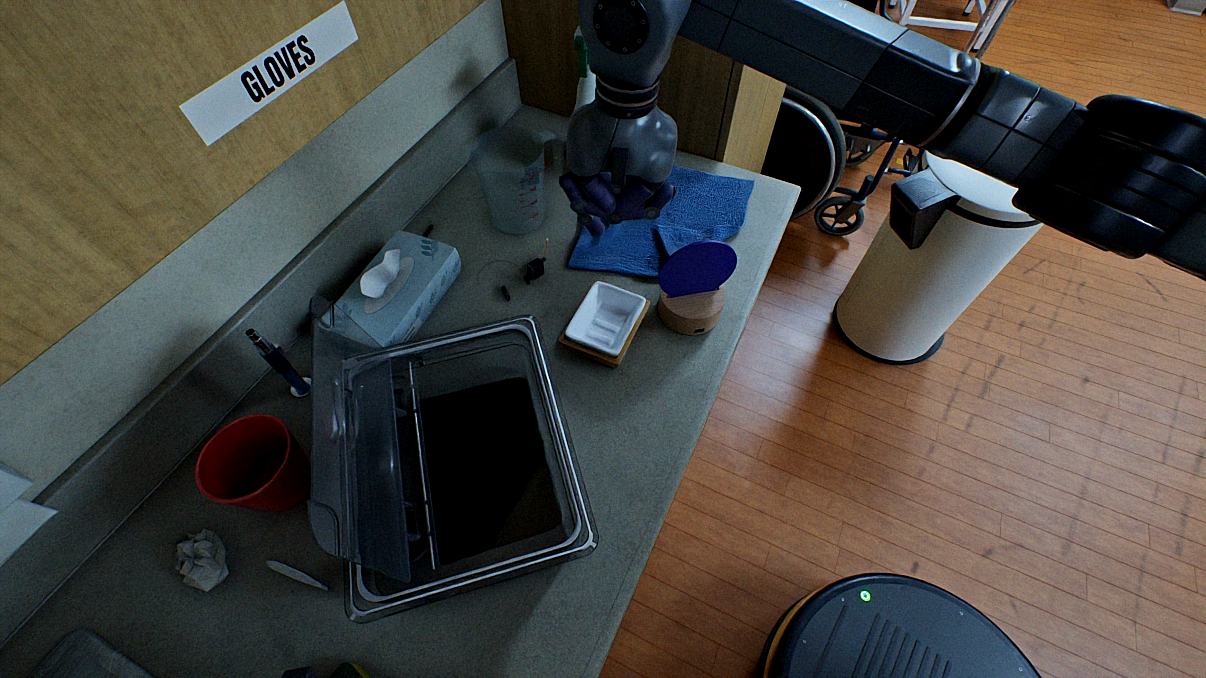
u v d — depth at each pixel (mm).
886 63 450
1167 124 391
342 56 373
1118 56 2931
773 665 1170
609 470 722
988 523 1567
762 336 1930
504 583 644
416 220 981
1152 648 1395
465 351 709
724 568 1501
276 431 681
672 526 1565
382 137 873
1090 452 1687
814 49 462
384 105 852
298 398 782
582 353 800
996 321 1964
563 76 1082
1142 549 1528
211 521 685
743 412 1766
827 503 1600
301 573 643
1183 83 2787
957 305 1600
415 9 417
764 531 1556
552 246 945
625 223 969
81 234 274
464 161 1068
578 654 603
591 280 902
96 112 262
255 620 622
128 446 657
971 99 443
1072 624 1424
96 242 282
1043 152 442
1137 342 1913
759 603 1452
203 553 630
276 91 339
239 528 680
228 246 700
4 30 225
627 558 660
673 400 779
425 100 932
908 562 1508
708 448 1697
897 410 1768
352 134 816
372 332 783
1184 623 1427
